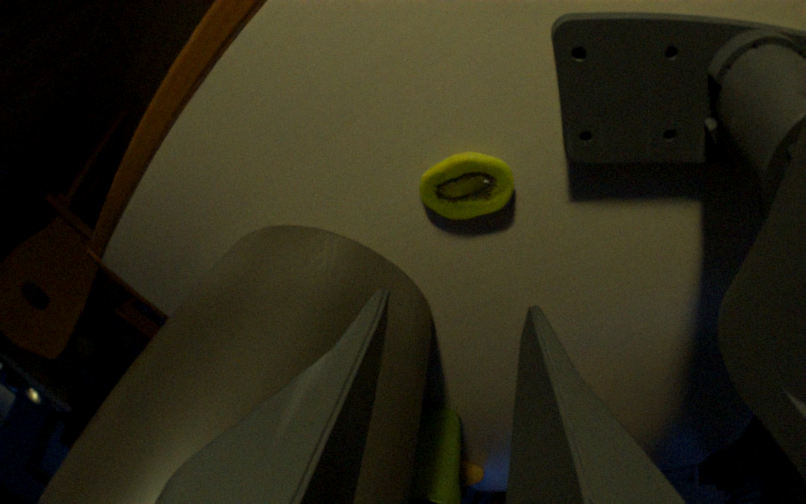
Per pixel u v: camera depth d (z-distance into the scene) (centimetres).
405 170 22.4
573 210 21.6
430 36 16.7
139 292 42.8
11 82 63.7
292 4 16.6
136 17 94.5
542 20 14.9
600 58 14.4
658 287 24.0
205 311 21.6
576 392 7.6
